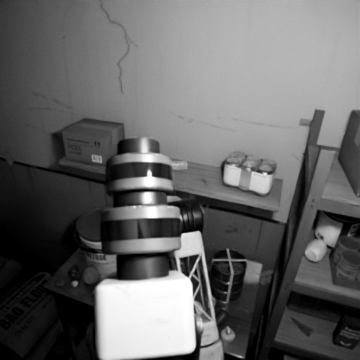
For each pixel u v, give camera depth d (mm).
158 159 444
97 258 1512
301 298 1299
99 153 1359
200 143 1411
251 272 1623
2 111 1734
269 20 1088
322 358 1182
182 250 851
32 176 1904
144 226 405
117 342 366
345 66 1074
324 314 1297
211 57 1217
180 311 384
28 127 1722
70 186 1828
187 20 1181
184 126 1398
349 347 1186
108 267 1553
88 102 1509
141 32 1261
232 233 1589
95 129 1386
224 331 1277
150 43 1271
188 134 1410
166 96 1359
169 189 455
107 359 361
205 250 1658
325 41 1059
